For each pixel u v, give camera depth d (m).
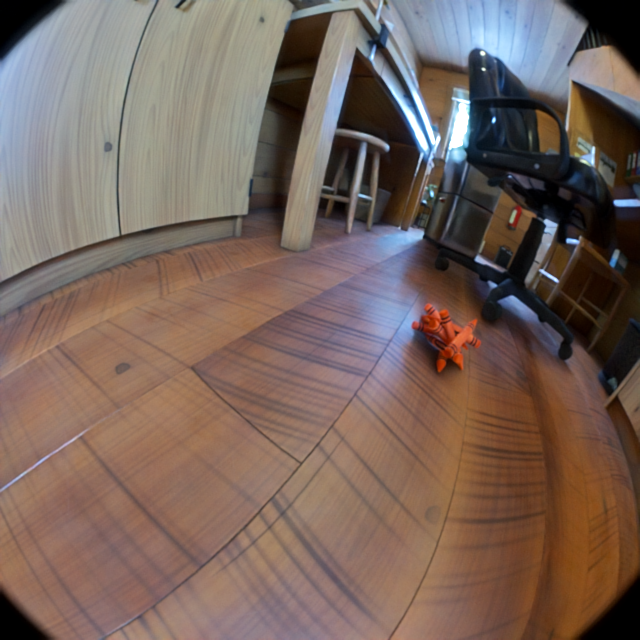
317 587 0.084
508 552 0.088
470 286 0.753
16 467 0.053
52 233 0.194
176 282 0.352
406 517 0.133
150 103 0.208
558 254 0.907
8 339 0.134
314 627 0.057
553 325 0.479
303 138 0.426
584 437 0.199
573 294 0.910
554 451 0.183
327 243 0.725
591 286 0.789
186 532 0.098
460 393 0.265
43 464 0.076
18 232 0.131
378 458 0.179
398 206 1.643
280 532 0.116
